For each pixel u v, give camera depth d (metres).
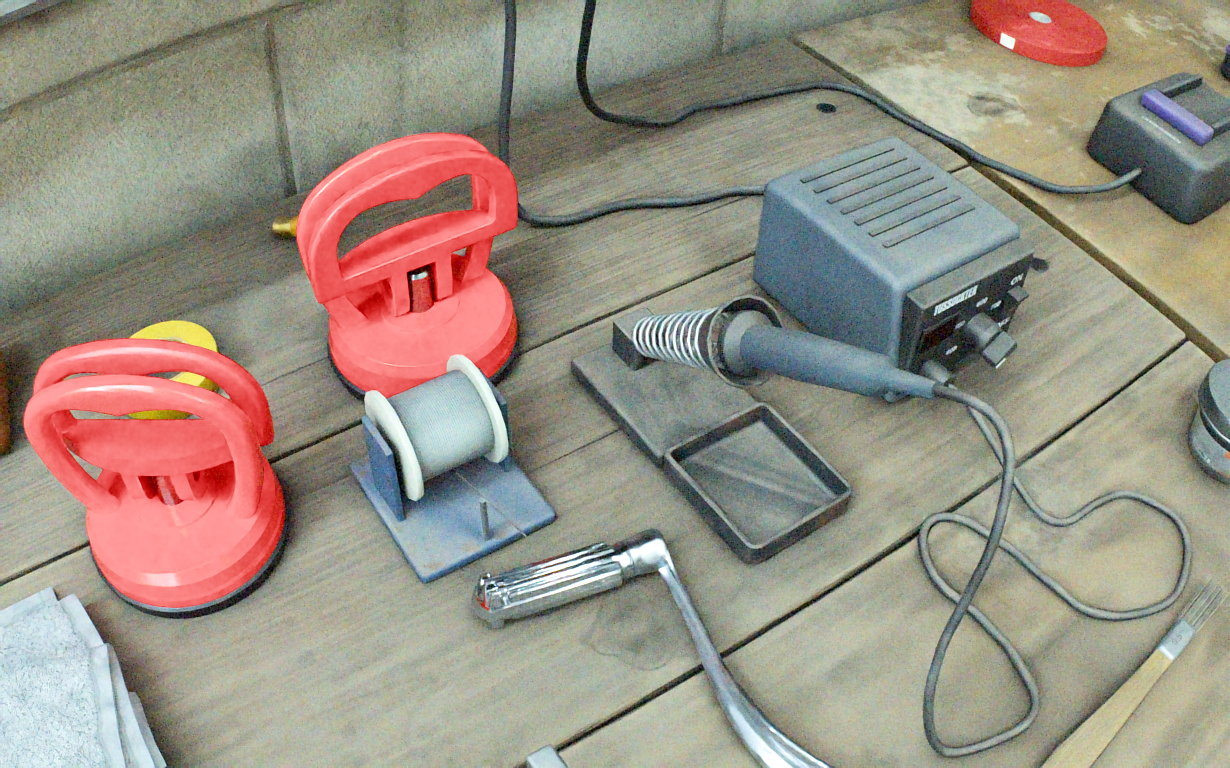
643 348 0.622
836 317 0.651
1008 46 0.990
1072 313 0.717
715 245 0.751
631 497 0.597
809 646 0.533
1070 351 0.690
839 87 0.904
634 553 0.545
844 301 0.638
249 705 0.495
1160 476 0.614
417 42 0.788
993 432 0.637
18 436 0.608
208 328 0.680
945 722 0.501
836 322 0.653
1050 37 0.987
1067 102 0.928
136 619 0.524
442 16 0.786
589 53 0.890
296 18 0.716
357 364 0.623
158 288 0.707
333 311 0.623
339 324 0.632
